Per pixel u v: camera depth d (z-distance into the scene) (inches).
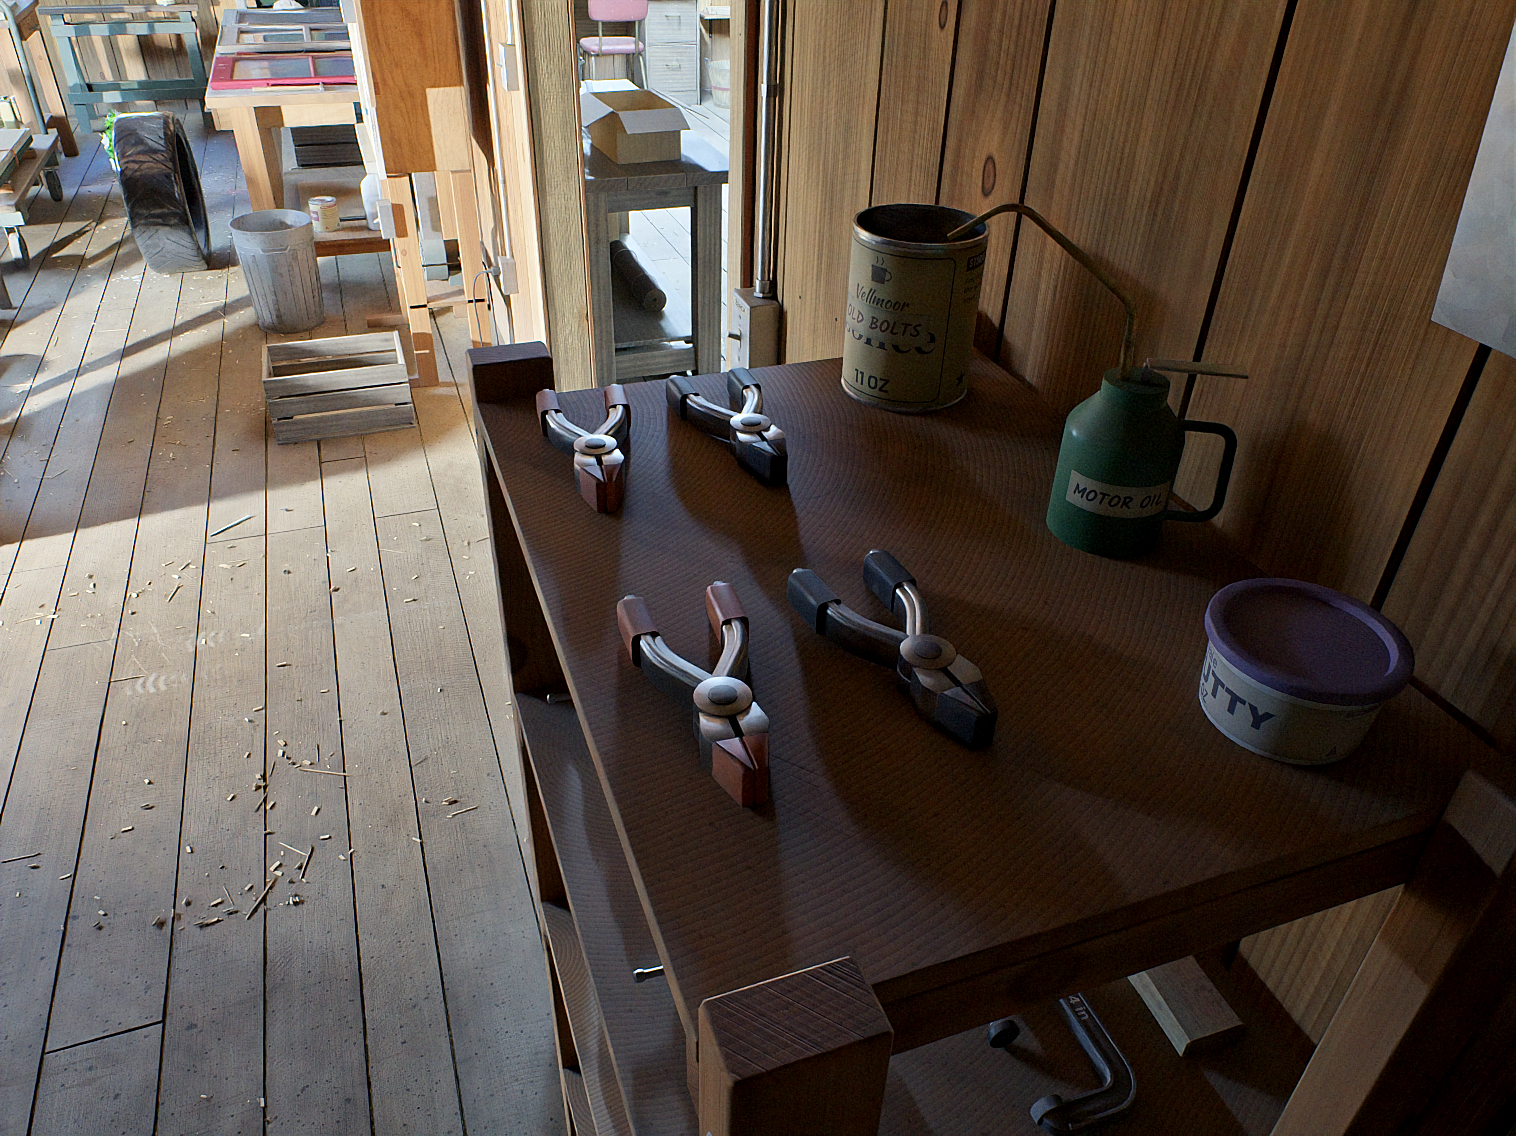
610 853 34.72
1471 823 20.40
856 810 20.59
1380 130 22.96
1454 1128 25.62
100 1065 74.00
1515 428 21.33
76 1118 70.99
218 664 108.62
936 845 19.94
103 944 81.81
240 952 81.56
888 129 43.14
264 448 144.99
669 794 20.79
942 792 21.03
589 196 138.44
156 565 122.32
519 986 79.87
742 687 21.96
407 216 148.08
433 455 144.76
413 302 154.49
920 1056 29.30
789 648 24.55
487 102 147.64
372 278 198.08
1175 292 29.56
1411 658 21.35
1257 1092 28.73
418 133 144.54
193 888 86.23
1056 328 34.93
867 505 29.76
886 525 28.95
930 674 22.50
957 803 20.81
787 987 16.08
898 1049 18.81
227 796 94.28
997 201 36.83
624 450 31.95
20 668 107.24
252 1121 71.16
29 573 120.32
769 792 20.91
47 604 115.82
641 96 149.49
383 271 201.16
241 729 101.12
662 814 20.37
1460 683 23.44
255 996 78.60
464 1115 71.90
